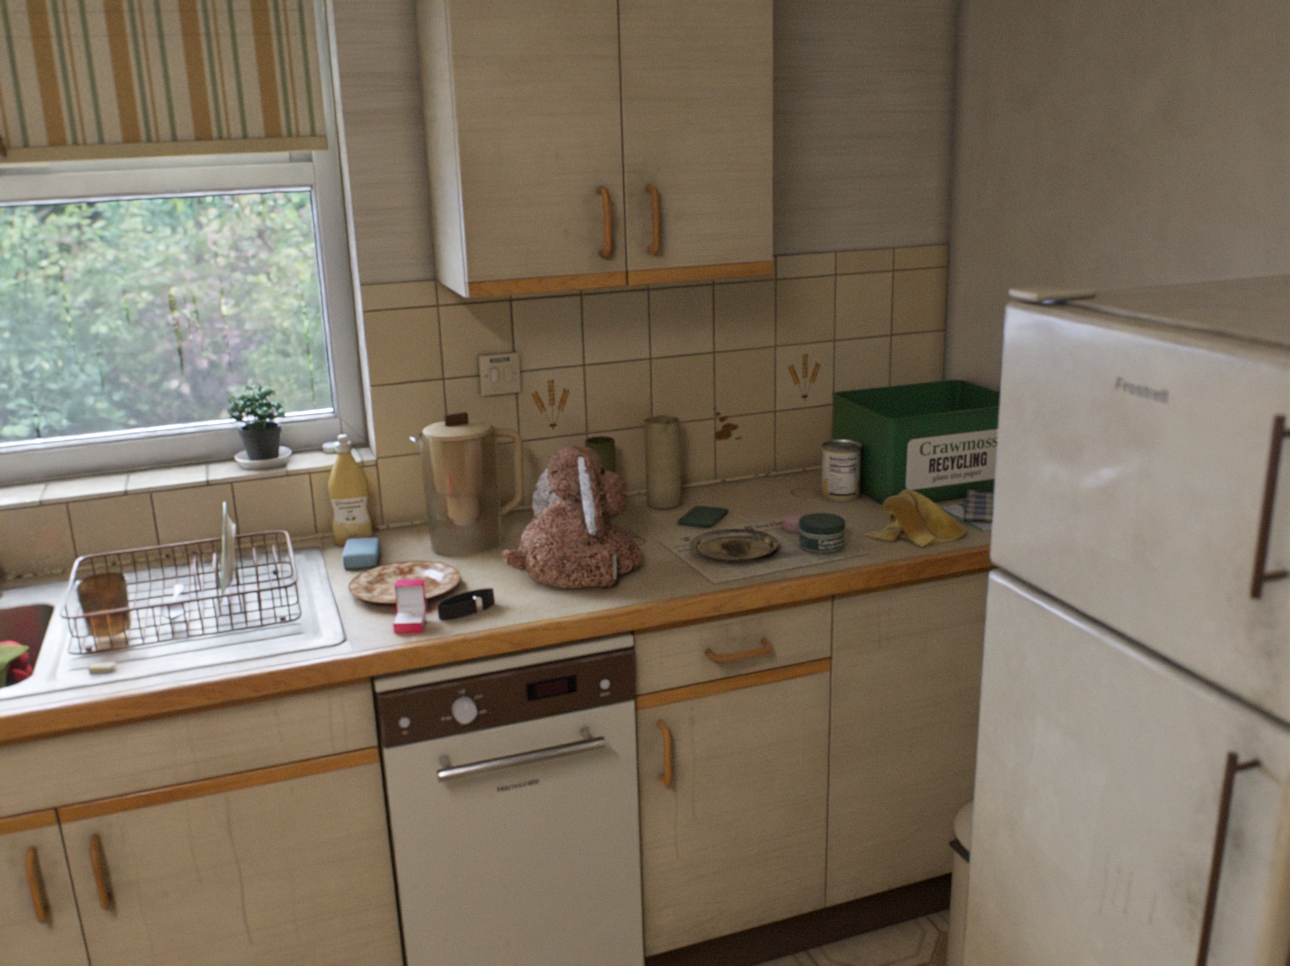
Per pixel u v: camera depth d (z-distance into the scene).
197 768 1.837
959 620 2.298
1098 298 1.536
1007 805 1.701
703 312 2.552
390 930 2.039
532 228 2.054
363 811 1.959
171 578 2.158
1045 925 1.648
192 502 2.281
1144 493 1.359
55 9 2.018
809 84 2.502
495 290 2.059
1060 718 1.560
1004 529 1.626
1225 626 1.266
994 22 2.467
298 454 2.437
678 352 2.556
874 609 2.218
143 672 1.791
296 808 1.915
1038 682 1.596
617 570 2.125
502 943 2.104
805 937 2.463
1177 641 1.338
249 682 1.788
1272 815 1.235
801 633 2.174
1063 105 2.301
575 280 2.105
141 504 2.248
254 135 2.184
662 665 2.087
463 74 1.943
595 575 2.056
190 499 2.278
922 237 2.701
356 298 2.365
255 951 1.958
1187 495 1.295
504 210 2.029
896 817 2.381
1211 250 1.999
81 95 2.066
